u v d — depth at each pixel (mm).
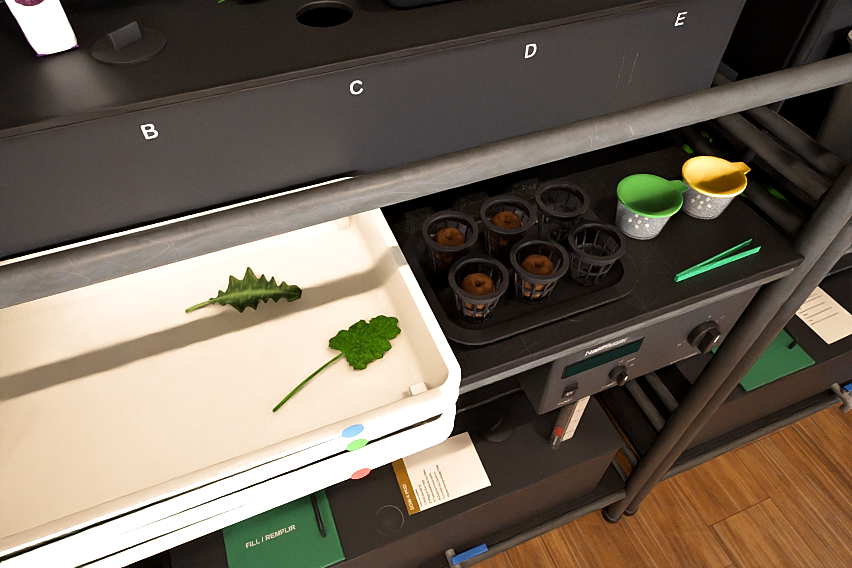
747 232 672
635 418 1302
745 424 1281
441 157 351
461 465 1007
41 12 456
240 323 489
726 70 1187
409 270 473
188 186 502
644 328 637
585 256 565
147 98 439
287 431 426
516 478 993
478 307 556
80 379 454
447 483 987
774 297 704
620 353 657
